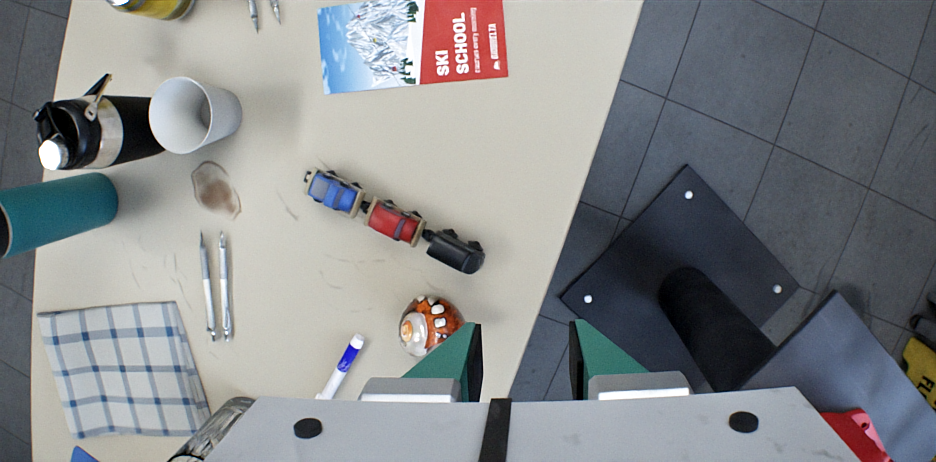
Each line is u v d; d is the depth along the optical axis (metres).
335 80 0.628
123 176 0.677
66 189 0.594
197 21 0.632
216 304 0.695
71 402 0.719
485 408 0.122
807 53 1.251
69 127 0.489
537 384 1.464
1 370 1.661
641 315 1.393
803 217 1.322
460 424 0.116
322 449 0.107
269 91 0.640
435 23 0.607
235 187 0.664
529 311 0.657
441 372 0.155
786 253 1.342
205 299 0.696
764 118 1.290
